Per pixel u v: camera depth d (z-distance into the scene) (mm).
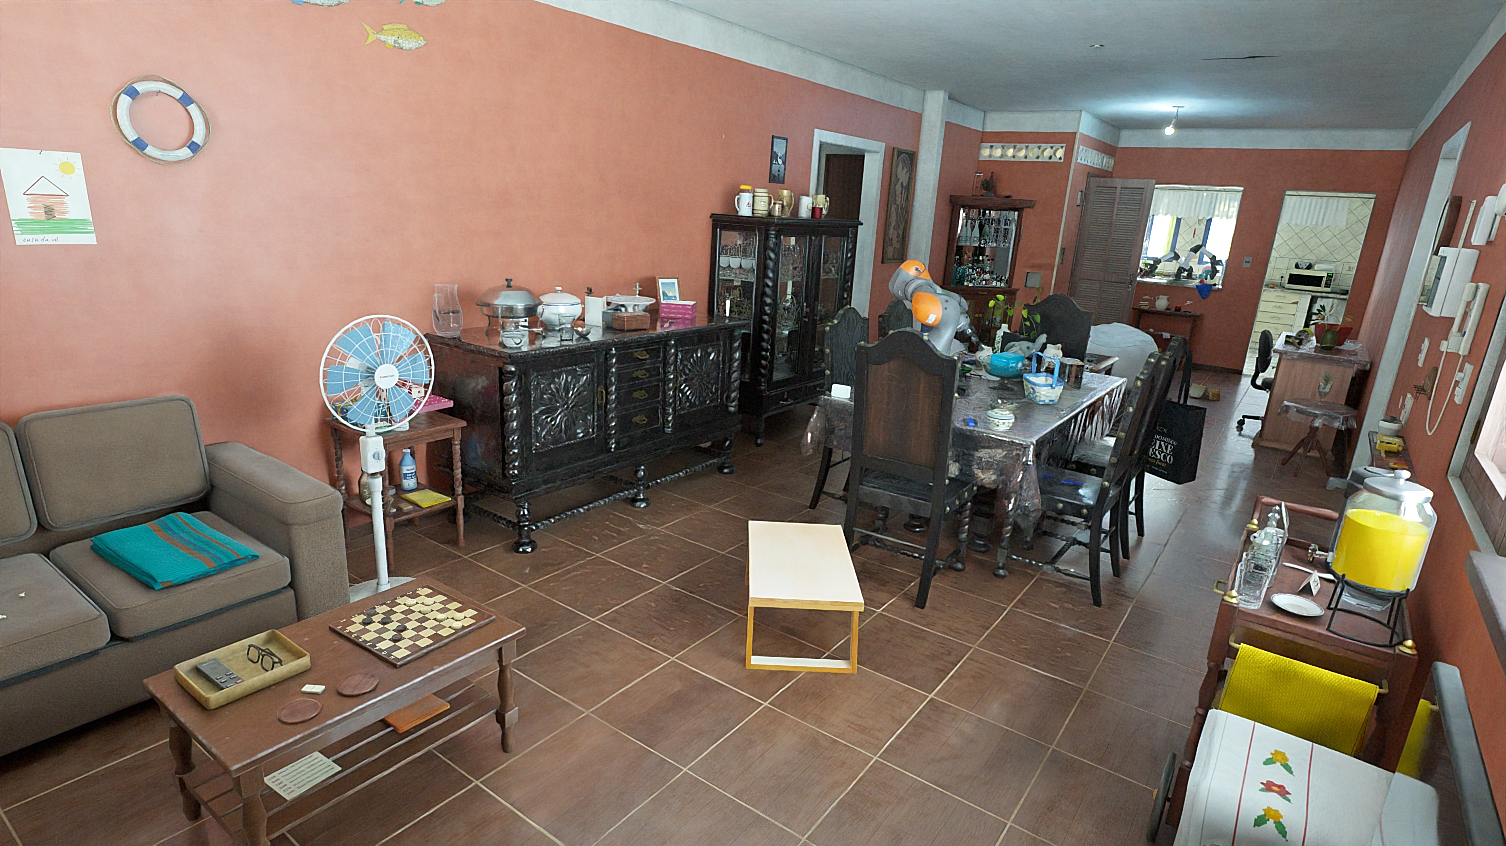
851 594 2882
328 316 3422
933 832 2185
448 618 2294
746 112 5417
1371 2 3840
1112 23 4547
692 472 4663
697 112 5024
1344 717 1778
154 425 2749
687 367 4491
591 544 3837
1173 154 9332
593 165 4431
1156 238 14805
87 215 2692
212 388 3117
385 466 3306
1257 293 9117
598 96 4357
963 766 2453
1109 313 9051
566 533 3943
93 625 2222
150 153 2765
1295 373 6096
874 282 7479
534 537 3876
